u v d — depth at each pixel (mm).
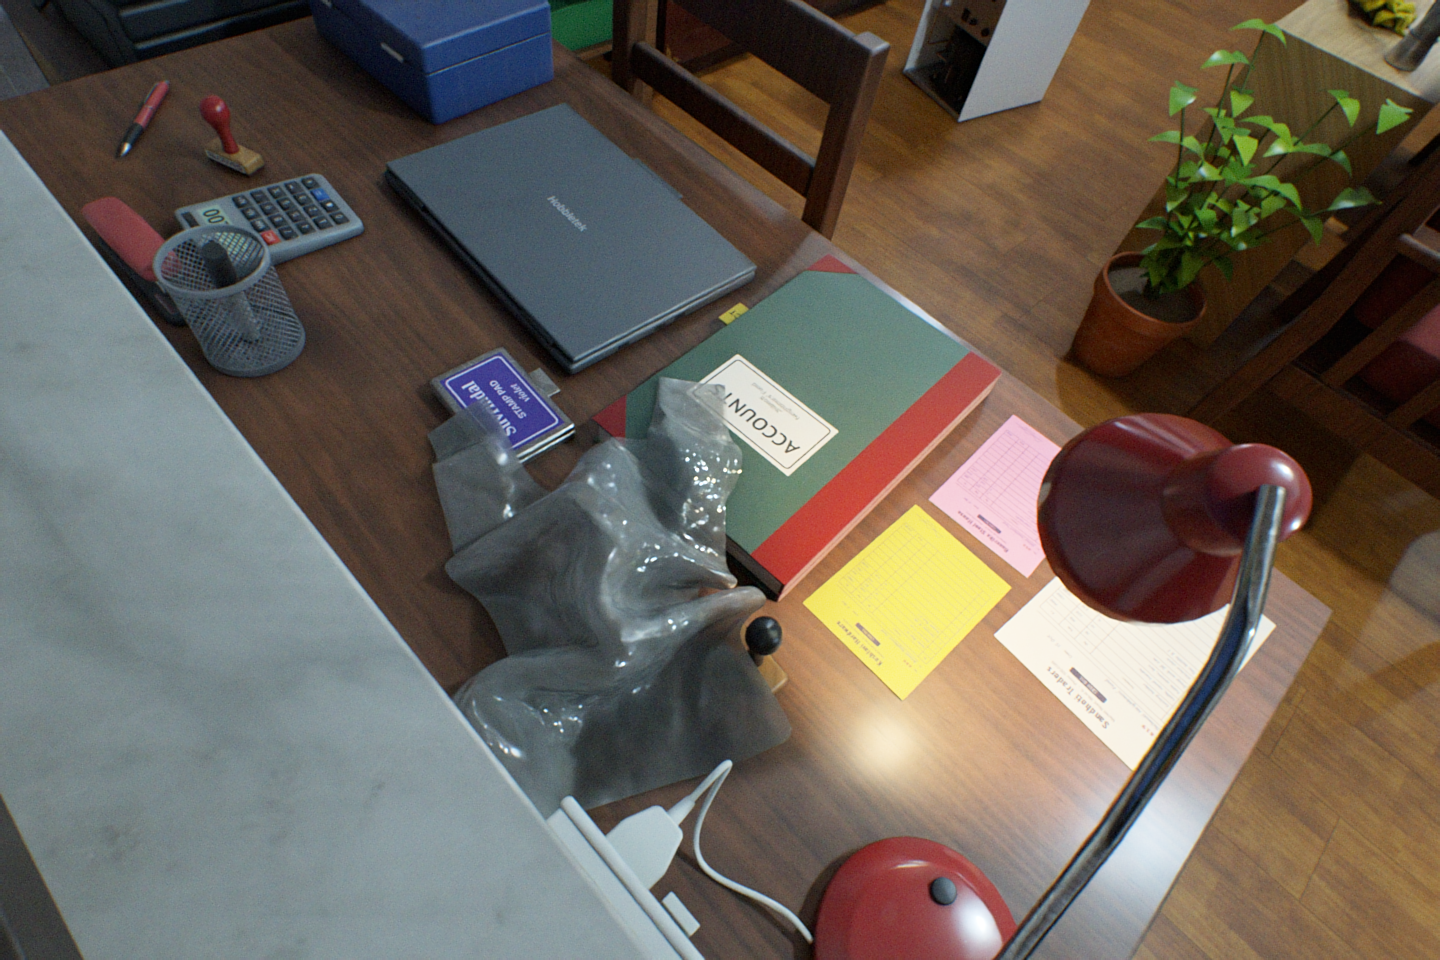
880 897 482
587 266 767
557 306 733
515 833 303
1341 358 1456
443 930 283
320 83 918
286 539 359
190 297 597
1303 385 1523
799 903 500
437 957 278
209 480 371
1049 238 2167
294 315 686
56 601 332
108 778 297
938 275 2023
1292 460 323
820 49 822
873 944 467
